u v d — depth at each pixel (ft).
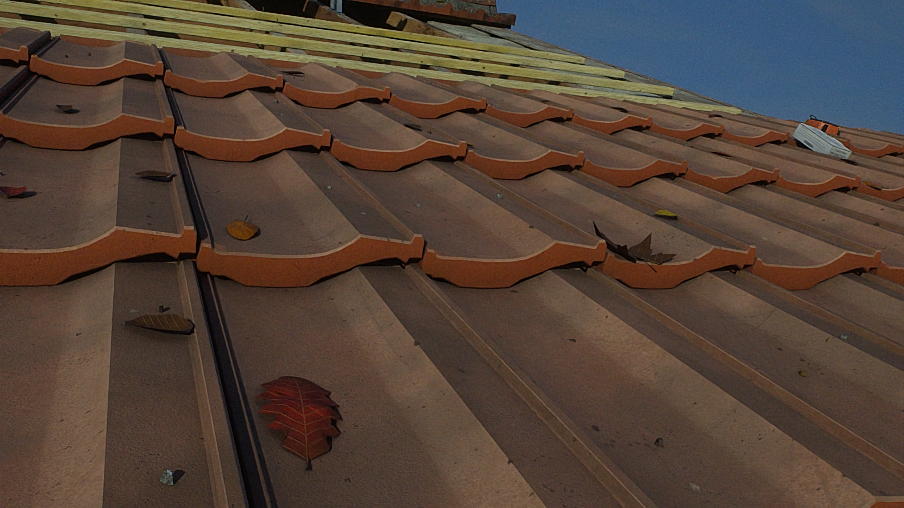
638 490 1.285
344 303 2.056
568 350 2.013
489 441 1.386
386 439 1.458
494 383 1.640
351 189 2.802
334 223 2.347
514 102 5.341
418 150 3.481
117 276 1.882
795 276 2.871
